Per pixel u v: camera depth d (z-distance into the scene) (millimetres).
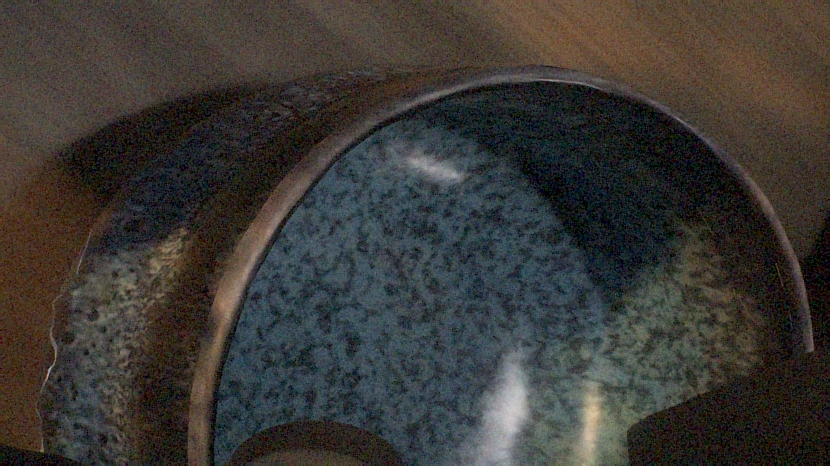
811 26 362
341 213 257
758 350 253
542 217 274
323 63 275
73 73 244
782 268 244
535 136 256
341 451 71
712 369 260
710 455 138
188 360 179
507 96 224
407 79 202
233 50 263
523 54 305
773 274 245
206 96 260
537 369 281
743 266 250
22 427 241
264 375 250
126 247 201
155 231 200
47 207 242
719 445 136
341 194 255
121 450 192
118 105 250
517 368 280
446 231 269
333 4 276
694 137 230
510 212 273
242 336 247
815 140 365
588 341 281
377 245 263
